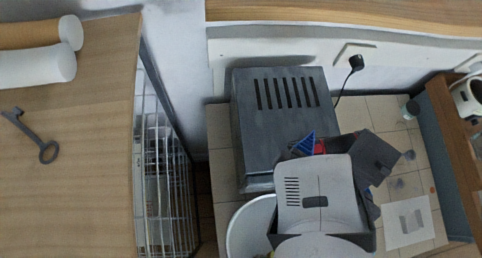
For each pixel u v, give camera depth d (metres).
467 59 0.598
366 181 0.227
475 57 0.574
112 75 0.328
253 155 0.448
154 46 0.502
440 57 0.583
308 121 0.482
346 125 0.765
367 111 0.792
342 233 0.168
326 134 0.477
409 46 0.528
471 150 0.600
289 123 0.476
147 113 0.733
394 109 0.809
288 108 0.487
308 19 0.216
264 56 0.531
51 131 0.290
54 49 0.272
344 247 0.164
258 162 0.445
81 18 0.380
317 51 0.531
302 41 0.493
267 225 0.637
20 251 0.235
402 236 0.657
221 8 0.193
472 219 0.596
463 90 0.642
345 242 0.167
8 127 0.284
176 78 0.636
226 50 0.494
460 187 0.636
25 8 0.333
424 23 0.224
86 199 0.268
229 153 0.697
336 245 0.165
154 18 0.426
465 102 0.640
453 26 0.230
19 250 0.236
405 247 0.646
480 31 0.242
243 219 0.617
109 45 0.345
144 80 0.505
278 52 0.522
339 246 0.164
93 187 0.274
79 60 0.332
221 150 0.697
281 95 0.495
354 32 0.509
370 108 0.797
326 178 0.184
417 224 0.650
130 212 0.273
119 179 0.282
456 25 0.230
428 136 0.769
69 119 0.299
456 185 0.650
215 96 0.716
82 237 0.251
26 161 0.272
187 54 0.549
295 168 0.195
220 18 0.204
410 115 0.773
